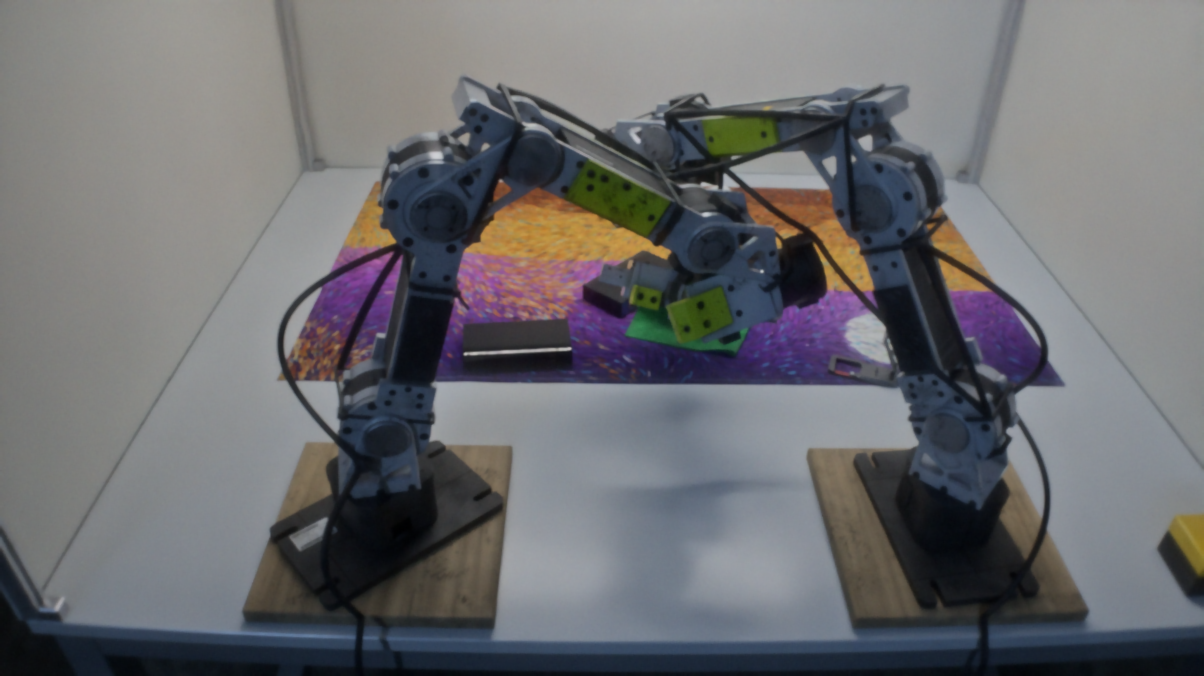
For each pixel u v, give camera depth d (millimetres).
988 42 1504
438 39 1501
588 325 1217
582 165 682
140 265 1017
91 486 910
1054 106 1355
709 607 828
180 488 938
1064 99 1324
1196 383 1012
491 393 1090
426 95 1559
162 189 1068
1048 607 807
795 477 978
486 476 945
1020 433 1045
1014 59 1488
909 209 739
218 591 826
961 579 824
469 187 668
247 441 1005
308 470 945
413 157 662
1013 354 1180
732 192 807
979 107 1575
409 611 796
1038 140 1409
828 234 1454
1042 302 1296
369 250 1377
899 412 1075
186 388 1083
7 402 766
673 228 737
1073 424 1060
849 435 1038
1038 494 958
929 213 744
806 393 1103
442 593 814
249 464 974
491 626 798
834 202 787
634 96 1564
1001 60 1503
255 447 997
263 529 895
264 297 1260
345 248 1381
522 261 1357
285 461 980
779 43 1509
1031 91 1429
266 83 1417
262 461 978
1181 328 1043
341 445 770
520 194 675
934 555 850
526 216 1482
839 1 1466
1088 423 1062
